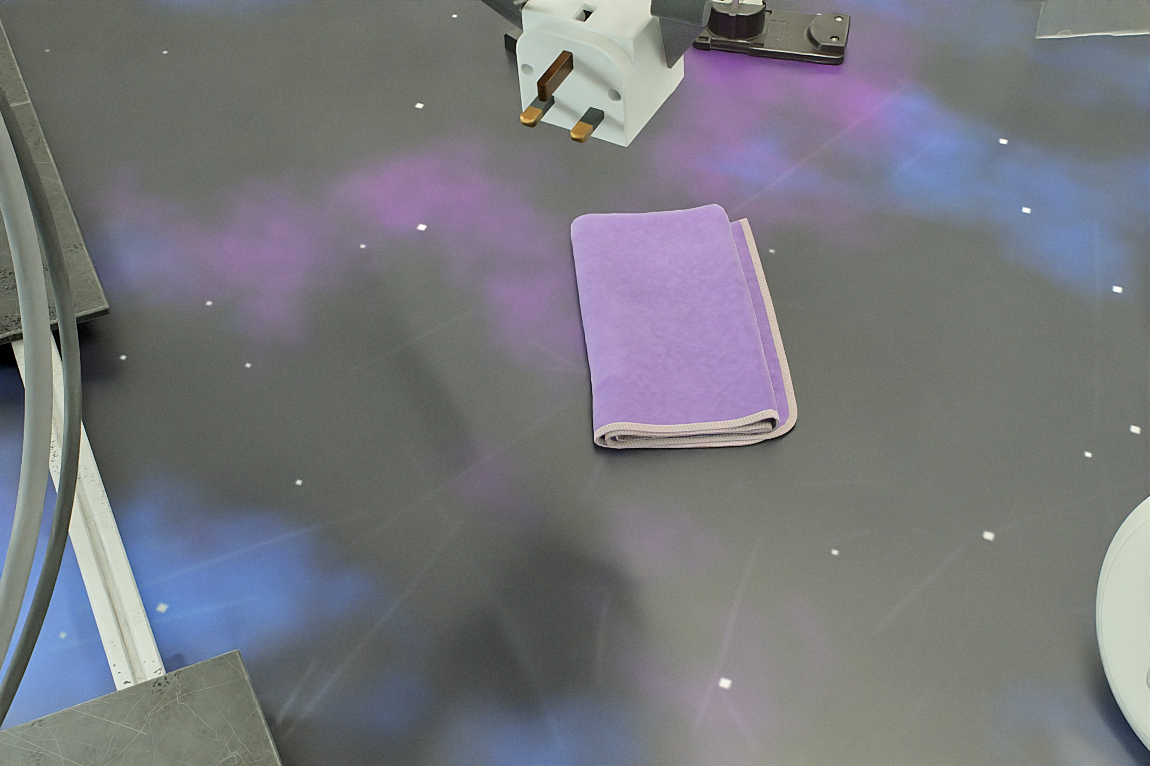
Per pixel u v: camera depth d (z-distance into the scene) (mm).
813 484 768
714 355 819
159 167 950
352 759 659
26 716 675
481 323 851
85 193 932
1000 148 962
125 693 651
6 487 768
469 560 735
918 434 791
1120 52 1036
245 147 964
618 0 626
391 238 902
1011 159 954
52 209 878
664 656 696
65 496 403
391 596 720
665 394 799
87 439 763
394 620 710
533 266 884
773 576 727
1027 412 802
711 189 933
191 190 934
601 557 736
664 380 806
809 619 710
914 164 950
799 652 697
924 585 724
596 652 697
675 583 725
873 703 678
